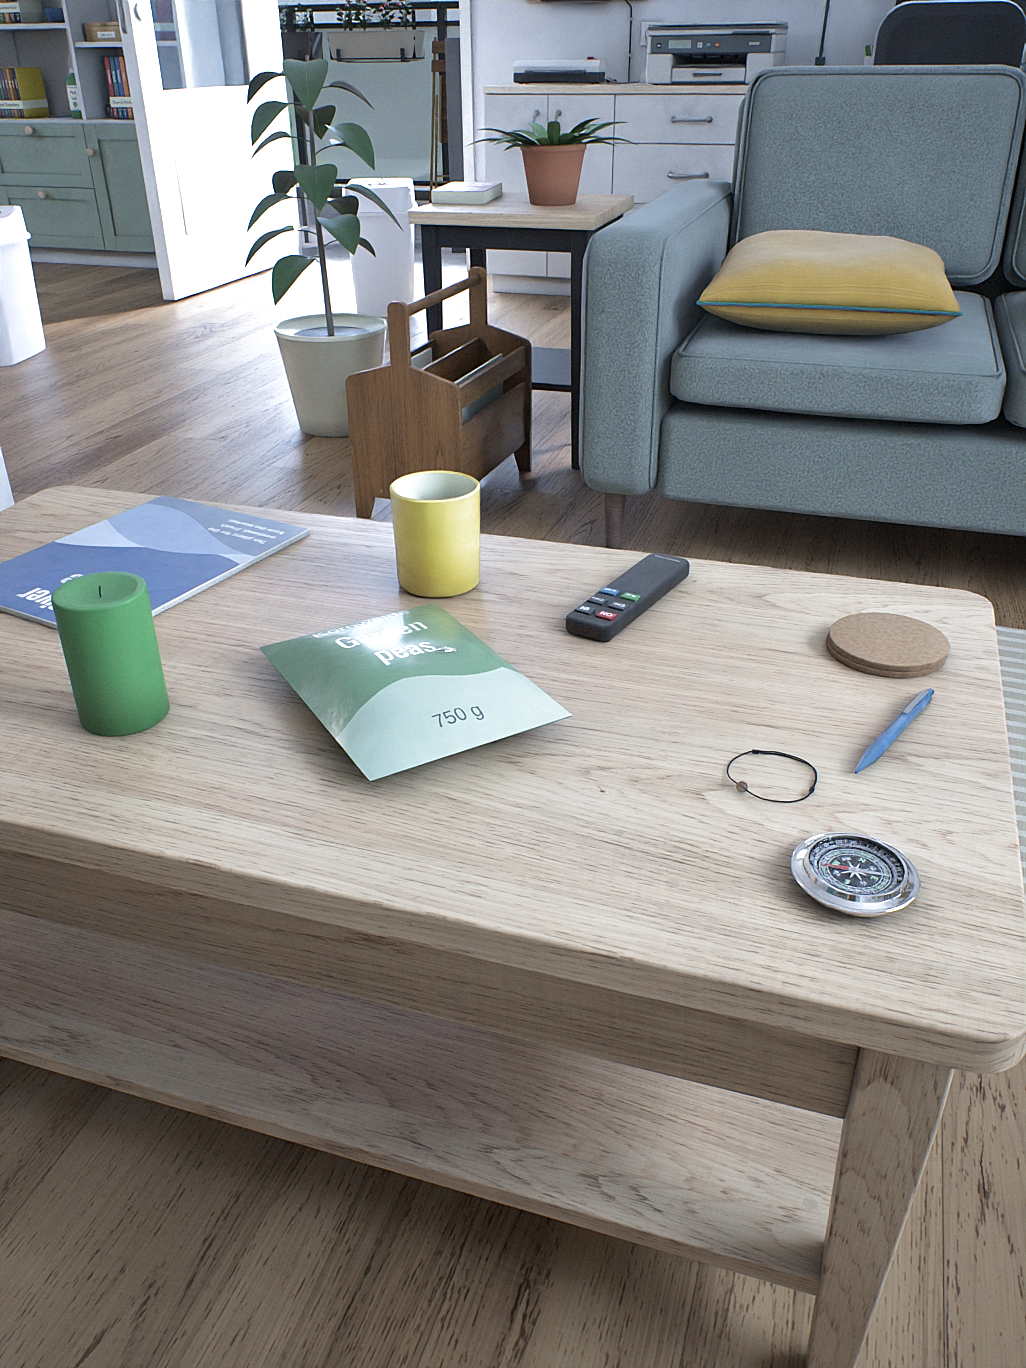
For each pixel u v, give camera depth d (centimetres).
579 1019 71.3
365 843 70.4
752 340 191.0
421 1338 85.9
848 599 100.4
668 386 197.8
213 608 100.2
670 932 63.0
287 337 270.8
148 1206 95.9
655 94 391.0
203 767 78.1
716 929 63.2
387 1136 86.6
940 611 98.0
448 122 506.9
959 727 81.5
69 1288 89.7
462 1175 83.5
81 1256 92.0
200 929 79.2
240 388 326.4
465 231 241.8
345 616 98.5
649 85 390.8
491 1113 88.3
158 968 102.7
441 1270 90.6
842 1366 79.0
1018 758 153.1
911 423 190.0
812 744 79.7
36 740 81.4
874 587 102.5
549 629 95.9
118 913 81.4
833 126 219.4
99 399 317.8
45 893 83.0
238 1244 92.8
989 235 219.2
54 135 484.0
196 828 72.0
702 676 88.5
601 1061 92.7
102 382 334.1
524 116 407.2
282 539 112.5
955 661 90.1
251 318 410.8
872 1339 85.4
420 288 458.0
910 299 178.6
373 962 75.0
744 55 384.2
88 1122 103.5
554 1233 93.3
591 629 93.3
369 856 69.3
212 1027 96.4
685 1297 88.5
